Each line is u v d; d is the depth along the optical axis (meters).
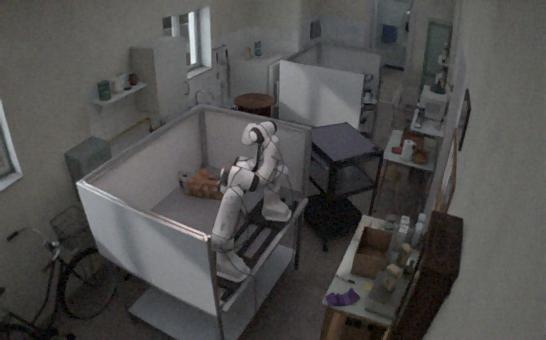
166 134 2.836
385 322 2.093
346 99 4.051
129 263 2.247
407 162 3.802
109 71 2.890
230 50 4.553
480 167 1.075
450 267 0.974
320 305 3.148
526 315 0.374
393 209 4.324
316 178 3.682
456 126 2.263
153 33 3.240
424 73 6.010
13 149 2.199
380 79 5.037
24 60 2.087
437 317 1.048
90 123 2.852
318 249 3.770
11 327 2.000
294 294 3.264
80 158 2.589
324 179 3.667
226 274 2.258
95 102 2.748
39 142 2.404
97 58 2.724
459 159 1.723
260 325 2.965
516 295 0.442
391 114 6.770
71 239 2.650
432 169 3.686
